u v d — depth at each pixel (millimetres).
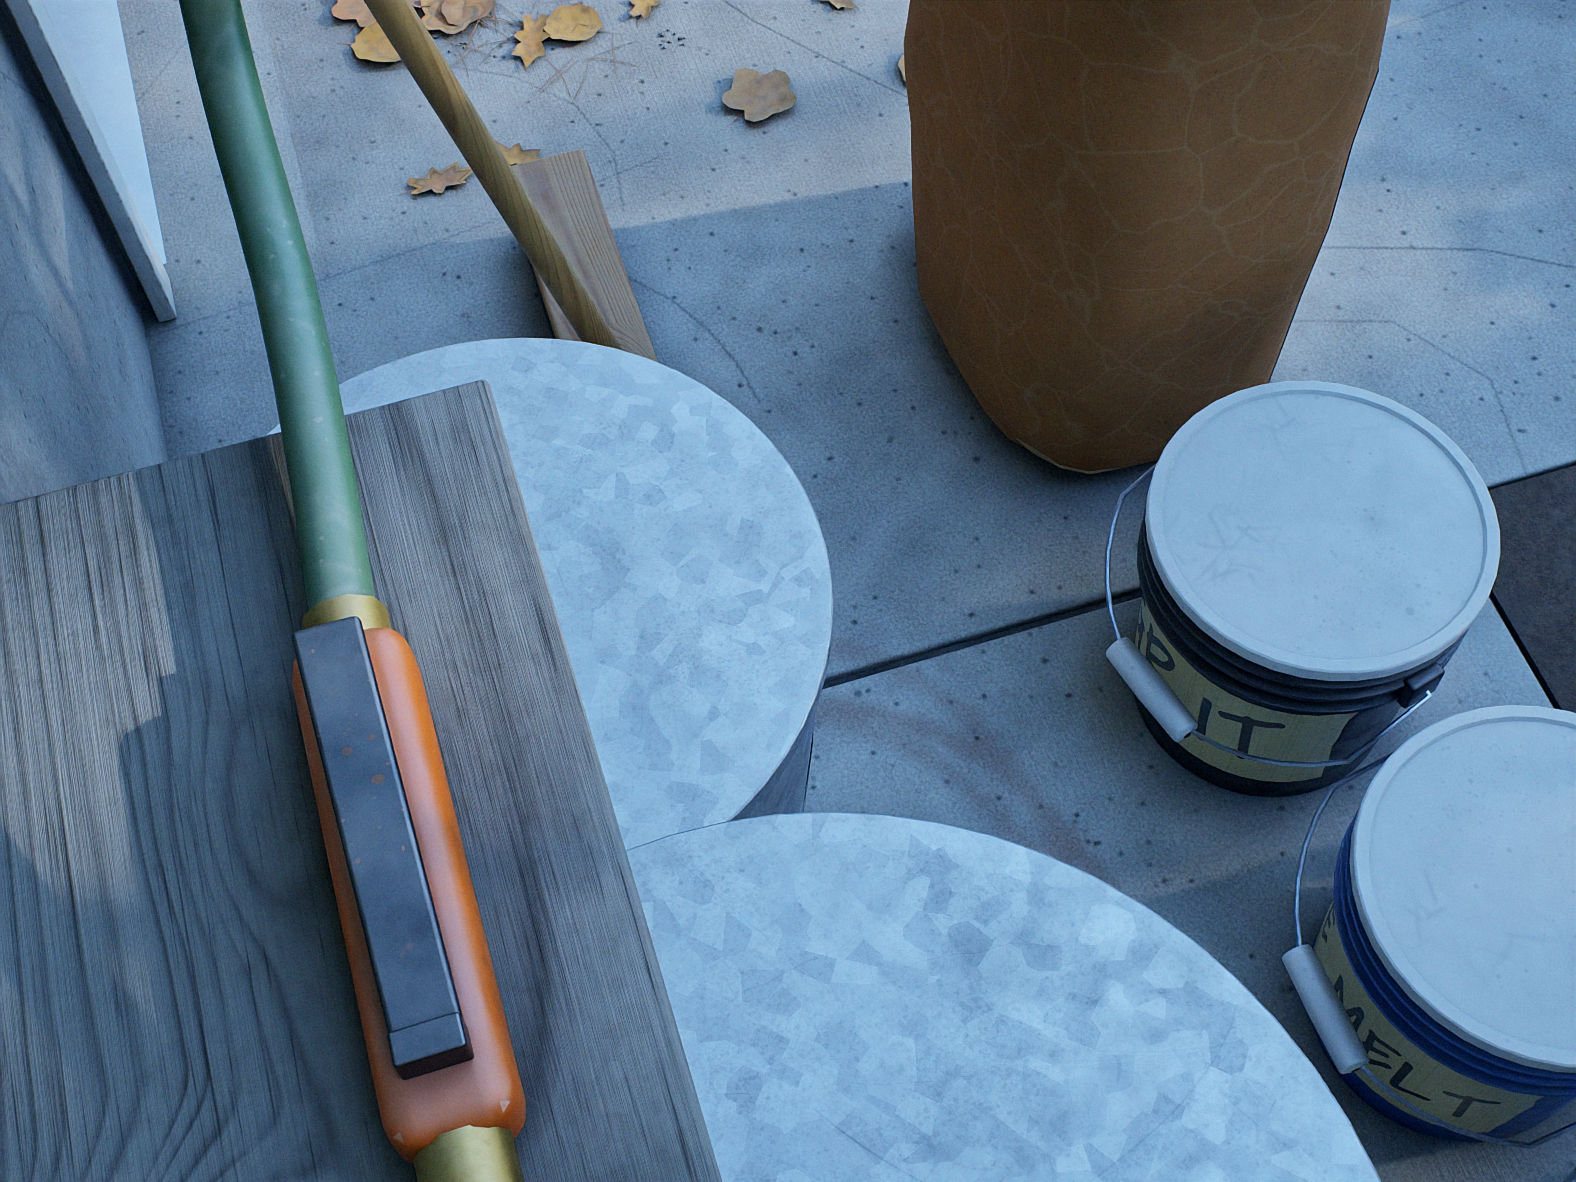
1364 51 1292
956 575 1639
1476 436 1697
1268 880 1492
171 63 1974
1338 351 1748
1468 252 1802
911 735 1563
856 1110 820
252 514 524
